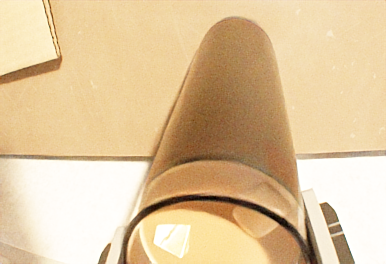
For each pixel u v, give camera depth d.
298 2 0.181
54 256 0.218
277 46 0.199
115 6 0.209
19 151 0.308
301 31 0.189
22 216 0.259
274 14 0.189
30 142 0.296
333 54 0.191
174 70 0.224
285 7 0.185
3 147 0.313
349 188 0.217
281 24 0.191
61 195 0.275
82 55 0.233
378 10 0.166
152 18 0.208
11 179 0.310
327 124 0.216
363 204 0.201
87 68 0.238
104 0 0.208
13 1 0.203
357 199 0.206
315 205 0.093
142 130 0.256
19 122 0.286
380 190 0.206
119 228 0.112
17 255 0.222
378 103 0.197
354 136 0.215
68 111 0.264
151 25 0.211
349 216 0.197
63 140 0.282
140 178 0.276
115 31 0.218
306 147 0.230
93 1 0.209
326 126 0.217
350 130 0.214
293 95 0.212
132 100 0.244
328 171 0.237
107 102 0.250
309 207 0.093
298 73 0.204
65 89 0.253
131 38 0.218
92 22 0.218
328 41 0.187
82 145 0.279
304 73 0.203
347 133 0.216
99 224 0.240
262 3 0.187
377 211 0.192
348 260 0.076
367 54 0.183
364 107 0.202
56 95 0.258
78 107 0.259
